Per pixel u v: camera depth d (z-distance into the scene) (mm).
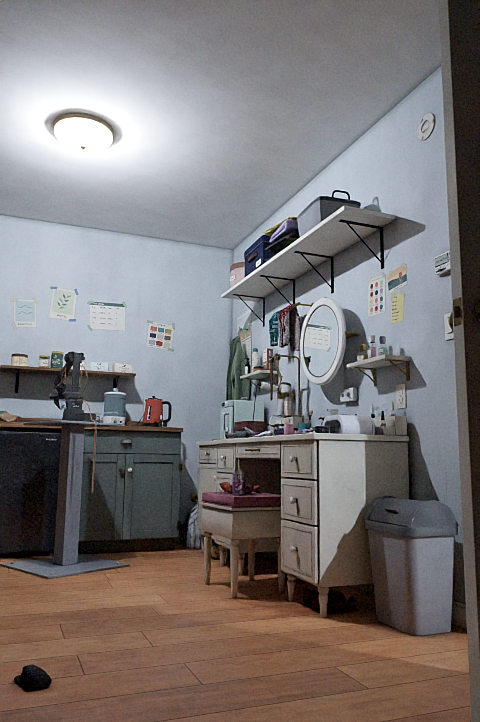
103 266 4683
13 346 4347
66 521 3489
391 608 2315
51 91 2931
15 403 4296
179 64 2718
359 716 1509
